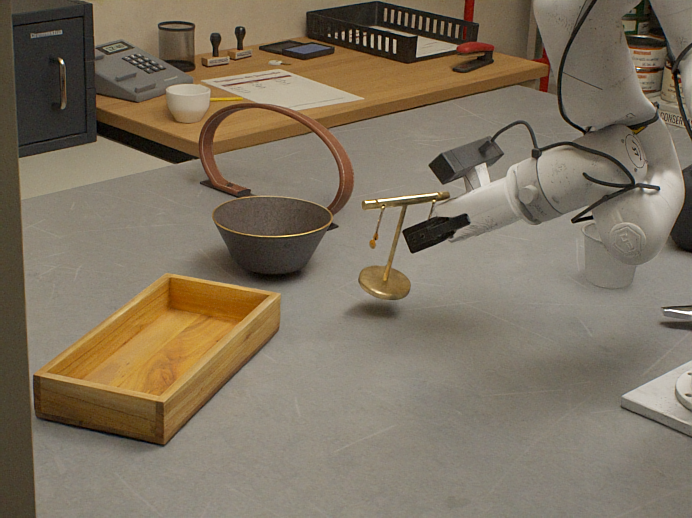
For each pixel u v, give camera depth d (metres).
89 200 2.086
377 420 1.468
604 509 1.319
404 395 1.525
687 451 1.431
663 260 1.944
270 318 1.627
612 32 1.452
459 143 2.445
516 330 1.700
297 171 2.259
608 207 1.524
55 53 2.571
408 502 1.317
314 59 3.200
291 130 2.699
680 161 2.395
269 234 1.896
